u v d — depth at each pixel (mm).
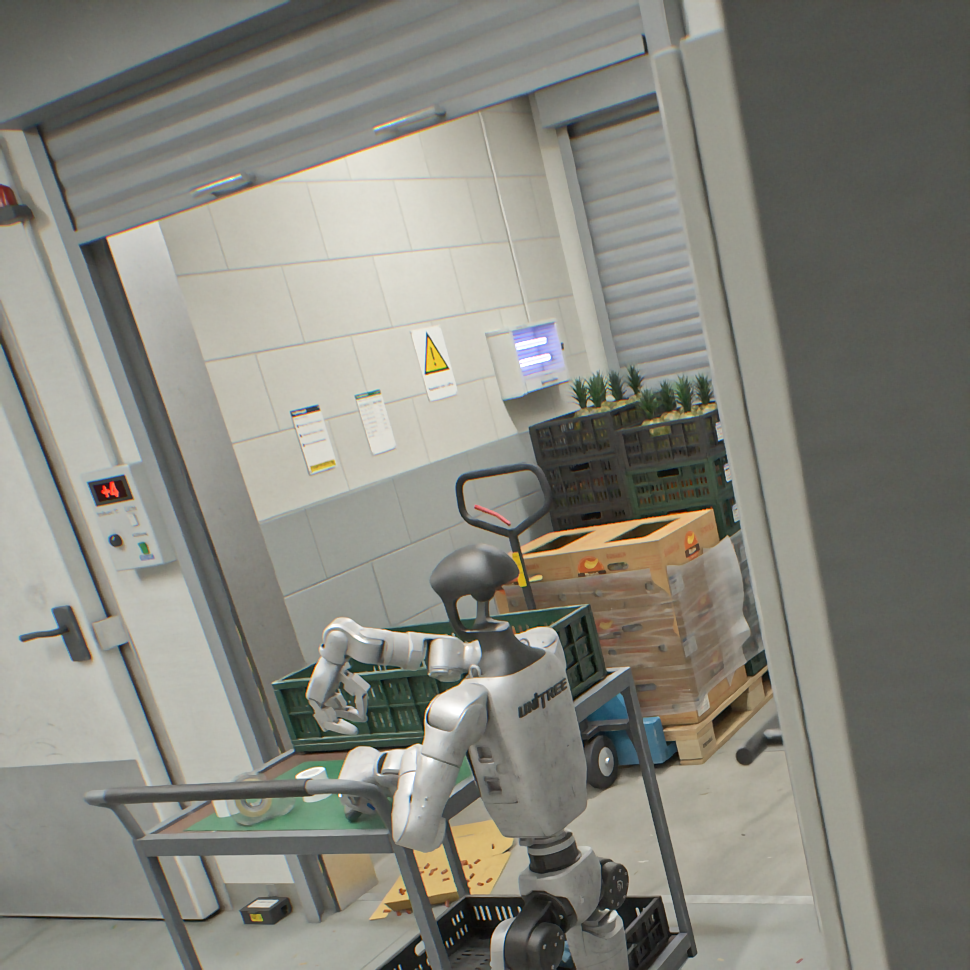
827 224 260
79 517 4053
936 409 267
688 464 5087
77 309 3717
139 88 3242
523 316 5572
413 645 2238
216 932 4411
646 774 2992
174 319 3764
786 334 273
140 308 3658
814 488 285
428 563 4970
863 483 280
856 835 694
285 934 4262
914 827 311
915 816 309
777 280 269
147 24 3013
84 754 4388
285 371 4316
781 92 253
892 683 297
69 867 4694
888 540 283
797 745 687
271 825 2414
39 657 4270
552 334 5603
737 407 621
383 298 4762
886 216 255
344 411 4567
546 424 5269
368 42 2947
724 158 573
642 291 5756
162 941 4441
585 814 4704
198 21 2956
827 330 269
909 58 242
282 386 4303
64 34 3116
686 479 5128
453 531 5112
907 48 241
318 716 2256
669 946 3094
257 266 4212
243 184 3212
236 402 4123
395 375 4815
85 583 4105
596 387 5237
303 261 4399
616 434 5160
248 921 4411
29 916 4984
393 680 2651
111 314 3657
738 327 603
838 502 284
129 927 4637
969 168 245
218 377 4059
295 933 4252
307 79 3042
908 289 259
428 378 4982
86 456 3947
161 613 4101
